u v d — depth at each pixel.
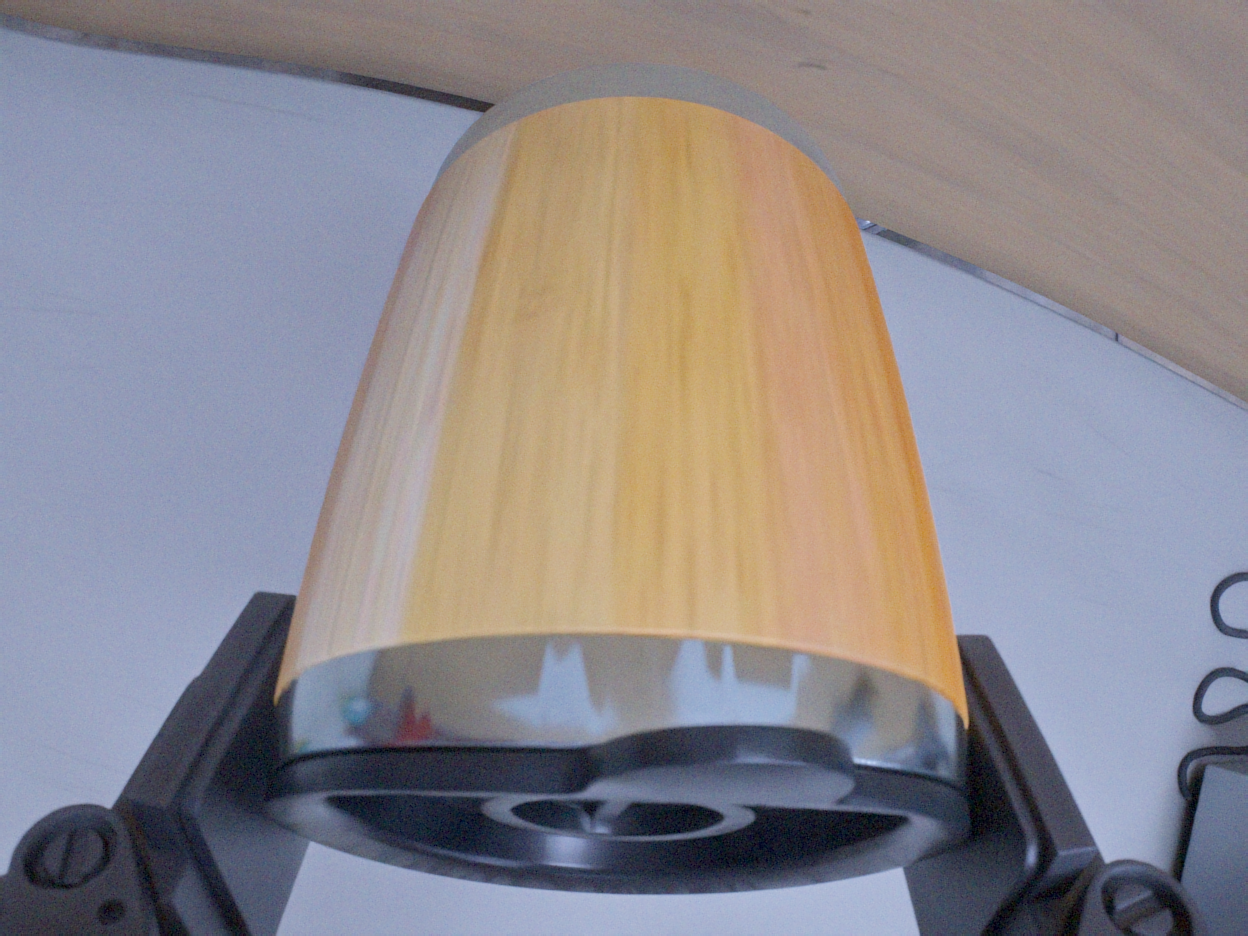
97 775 0.245
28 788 0.236
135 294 0.258
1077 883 0.067
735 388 0.073
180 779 0.065
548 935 0.290
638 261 0.081
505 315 0.080
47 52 0.246
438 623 0.061
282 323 0.273
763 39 0.224
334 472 0.088
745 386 0.073
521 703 0.056
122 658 0.251
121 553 0.254
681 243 0.084
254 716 0.080
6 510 0.240
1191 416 0.409
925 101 0.235
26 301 0.244
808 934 0.323
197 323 0.264
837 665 0.060
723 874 0.108
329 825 0.086
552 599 0.060
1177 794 0.402
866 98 0.243
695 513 0.064
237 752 0.075
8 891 0.053
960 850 0.080
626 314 0.077
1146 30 0.166
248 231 0.270
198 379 0.264
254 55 0.267
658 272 0.081
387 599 0.065
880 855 0.090
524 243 0.086
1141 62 0.178
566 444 0.068
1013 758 0.075
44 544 0.244
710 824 0.091
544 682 0.056
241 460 0.268
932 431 0.347
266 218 0.272
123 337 0.256
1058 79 0.200
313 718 0.064
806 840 0.102
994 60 0.202
